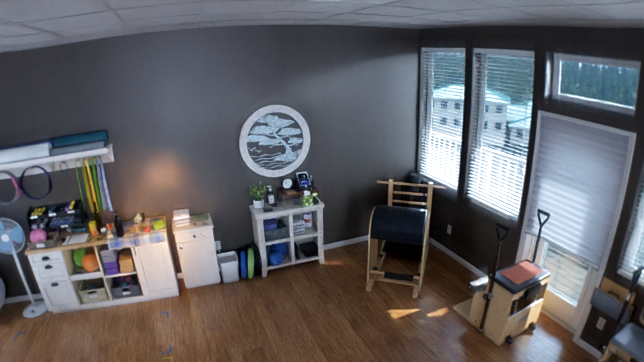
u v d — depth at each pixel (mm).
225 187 4286
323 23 4075
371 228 4013
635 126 2283
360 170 4943
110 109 3525
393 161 5112
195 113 3915
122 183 3787
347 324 3586
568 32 2702
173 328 3455
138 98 3620
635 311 2374
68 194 3552
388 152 5038
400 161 5159
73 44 3164
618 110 2505
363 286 4218
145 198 3939
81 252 3585
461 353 3082
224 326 3538
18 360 2720
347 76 4494
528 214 3469
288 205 4426
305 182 4495
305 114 4424
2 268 3385
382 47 4564
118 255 3760
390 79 4737
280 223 4415
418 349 3190
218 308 3818
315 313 3765
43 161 3057
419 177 4835
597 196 2688
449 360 3014
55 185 3463
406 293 4051
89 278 3477
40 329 3149
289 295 4073
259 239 4265
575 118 2817
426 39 4594
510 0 1934
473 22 3423
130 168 3783
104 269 3620
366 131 4813
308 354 3186
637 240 2461
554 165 3109
